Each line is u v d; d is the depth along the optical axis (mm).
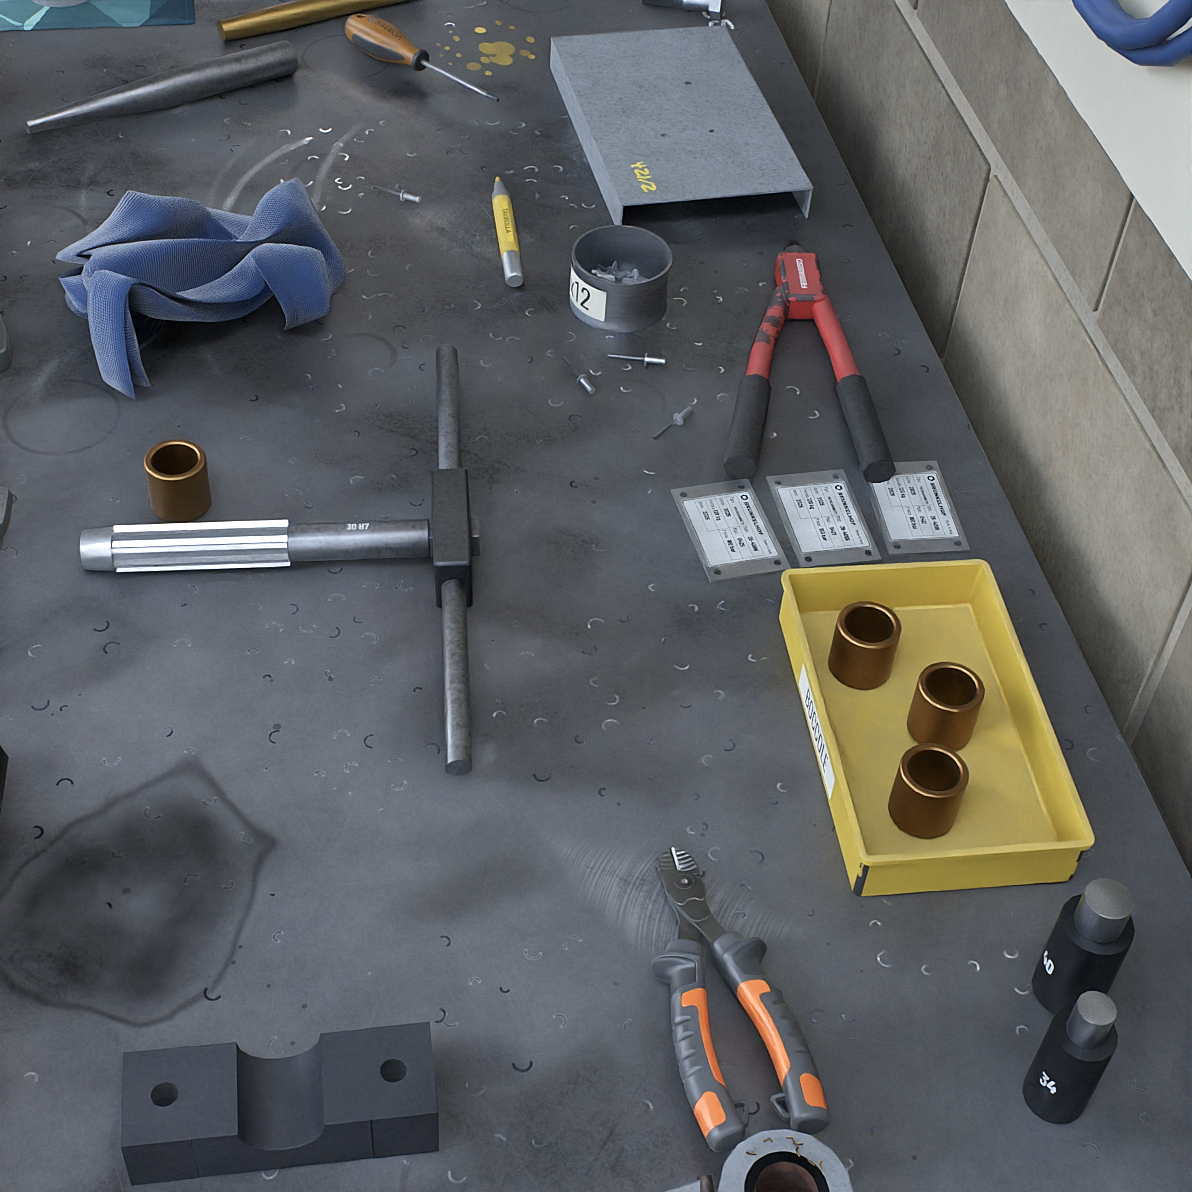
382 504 1224
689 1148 913
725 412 1310
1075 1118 934
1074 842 1010
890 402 1328
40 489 1216
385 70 1607
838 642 1114
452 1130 913
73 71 1578
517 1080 934
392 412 1290
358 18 1609
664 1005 969
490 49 1641
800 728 1108
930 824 1040
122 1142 856
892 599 1174
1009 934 1013
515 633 1149
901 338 1382
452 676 1084
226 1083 880
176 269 1313
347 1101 876
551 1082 934
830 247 1459
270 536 1158
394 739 1084
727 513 1233
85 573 1164
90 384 1292
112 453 1244
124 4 1660
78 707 1088
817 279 1387
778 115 1592
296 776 1061
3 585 1153
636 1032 957
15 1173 884
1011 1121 933
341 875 1015
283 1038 943
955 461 1287
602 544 1209
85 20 1636
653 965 969
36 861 1010
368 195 1473
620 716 1107
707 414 1307
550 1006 965
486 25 1671
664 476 1259
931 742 1091
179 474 1174
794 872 1034
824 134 1575
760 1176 867
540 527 1217
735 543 1213
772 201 1499
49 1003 950
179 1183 886
